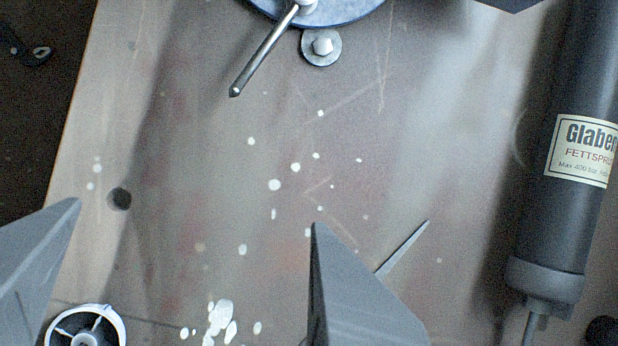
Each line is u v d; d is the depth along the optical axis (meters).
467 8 0.416
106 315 0.374
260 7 0.378
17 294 0.121
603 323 0.439
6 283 0.116
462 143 0.424
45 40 1.184
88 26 1.194
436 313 0.432
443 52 0.416
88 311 0.389
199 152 0.395
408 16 0.410
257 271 0.408
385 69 0.410
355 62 0.407
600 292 0.452
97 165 0.385
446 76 0.418
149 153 0.390
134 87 0.385
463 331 0.436
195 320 0.404
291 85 0.401
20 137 1.191
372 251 0.420
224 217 0.401
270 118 0.401
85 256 0.389
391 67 0.411
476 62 0.420
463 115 0.422
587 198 0.380
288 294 0.413
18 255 0.126
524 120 0.430
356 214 0.416
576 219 0.380
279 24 0.363
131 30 0.382
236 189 0.401
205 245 0.401
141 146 0.389
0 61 1.173
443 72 0.417
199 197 0.397
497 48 0.422
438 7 0.413
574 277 0.381
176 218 0.396
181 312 0.402
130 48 0.382
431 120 0.419
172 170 0.393
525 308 0.443
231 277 0.405
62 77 1.195
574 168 0.380
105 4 0.378
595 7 0.383
